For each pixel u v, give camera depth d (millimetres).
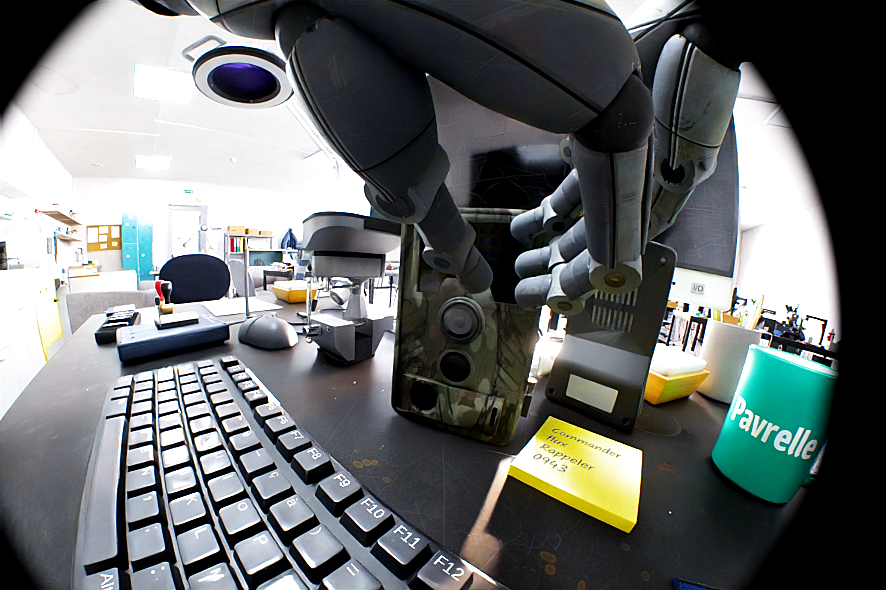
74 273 2153
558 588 67
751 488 71
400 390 198
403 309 184
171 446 108
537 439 157
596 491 107
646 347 156
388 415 198
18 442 76
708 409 182
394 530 84
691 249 178
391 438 170
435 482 132
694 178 60
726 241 149
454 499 120
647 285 147
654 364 203
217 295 1185
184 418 142
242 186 5154
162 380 170
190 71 1363
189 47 227
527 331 145
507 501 117
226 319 458
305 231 258
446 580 64
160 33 862
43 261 1232
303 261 1984
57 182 1948
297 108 517
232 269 2270
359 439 167
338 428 177
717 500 81
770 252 1949
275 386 227
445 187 82
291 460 124
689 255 180
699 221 166
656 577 58
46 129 1168
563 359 207
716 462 105
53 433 98
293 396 214
